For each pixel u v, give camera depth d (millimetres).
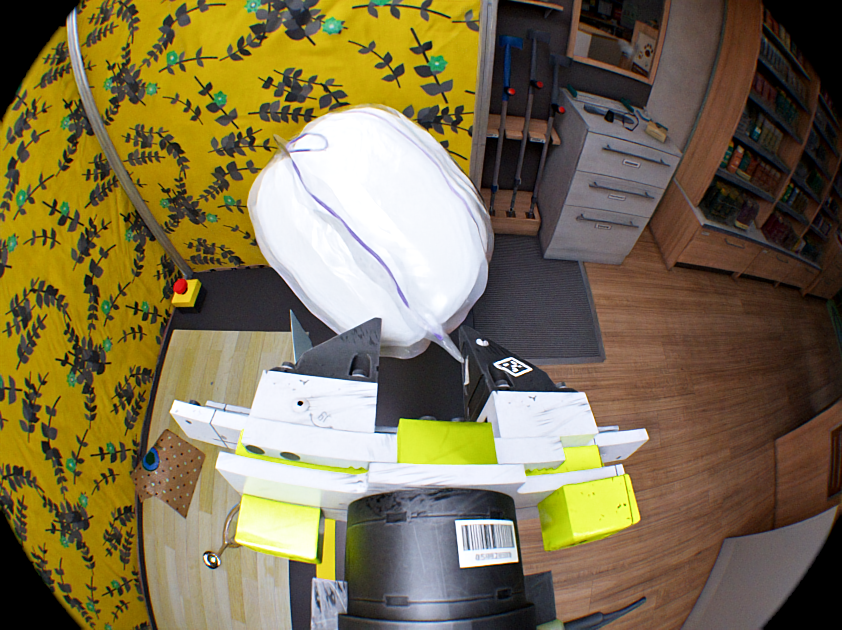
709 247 1439
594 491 91
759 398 1214
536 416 117
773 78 540
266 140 490
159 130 414
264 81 390
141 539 414
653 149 1036
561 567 968
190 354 662
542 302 1589
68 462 287
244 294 746
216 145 475
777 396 1189
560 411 120
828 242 1038
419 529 75
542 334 1501
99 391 431
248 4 261
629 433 126
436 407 608
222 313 720
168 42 266
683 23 673
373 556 73
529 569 980
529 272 1683
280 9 283
